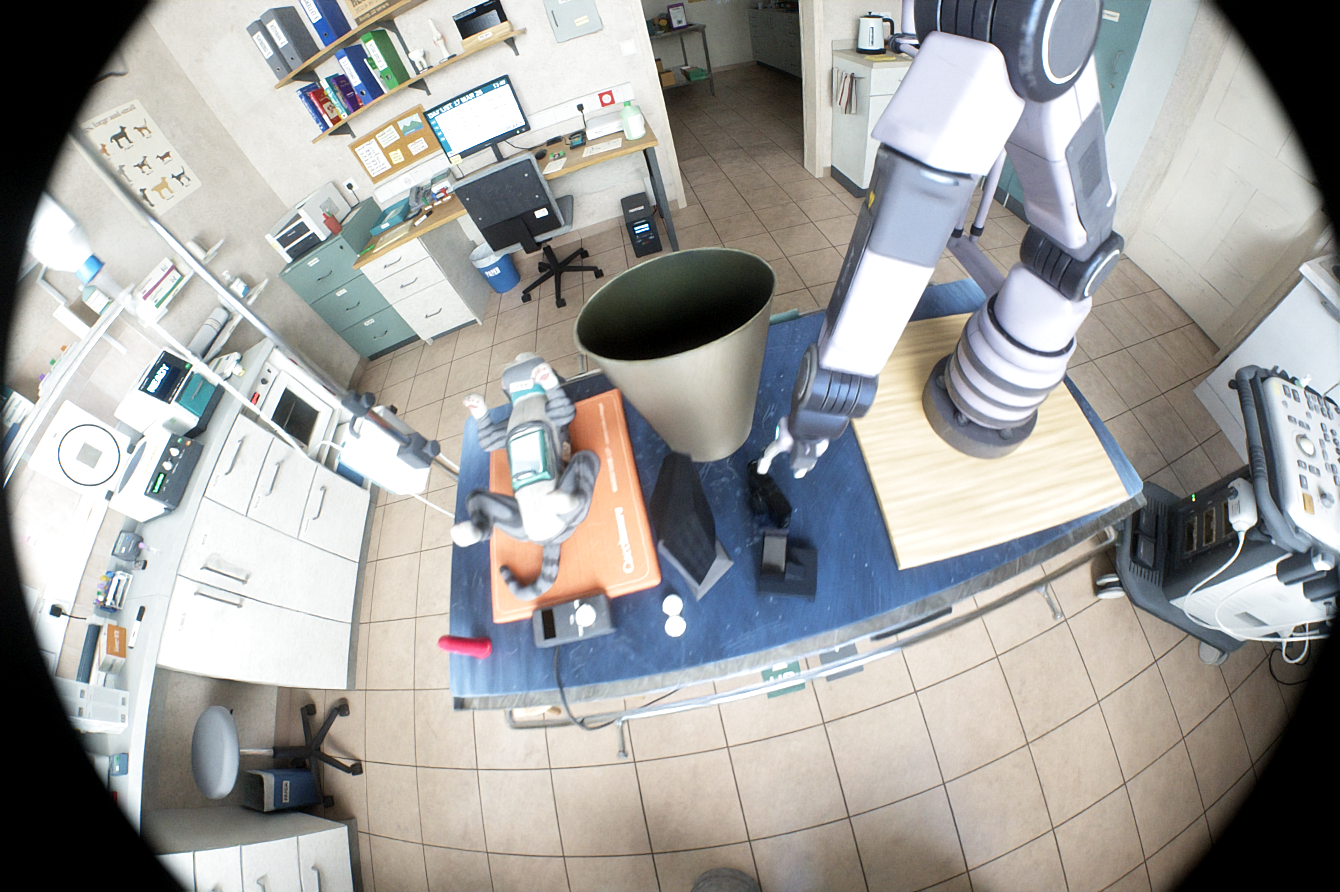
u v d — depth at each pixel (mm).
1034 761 760
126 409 756
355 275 1935
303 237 1682
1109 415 1253
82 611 525
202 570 784
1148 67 873
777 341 809
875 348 270
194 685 848
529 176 1591
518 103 1722
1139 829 511
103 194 686
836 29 1749
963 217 535
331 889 652
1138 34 768
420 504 1709
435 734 1133
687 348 680
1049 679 873
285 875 556
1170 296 1460
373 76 1423
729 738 1021
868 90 1735
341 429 1676
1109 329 1463
